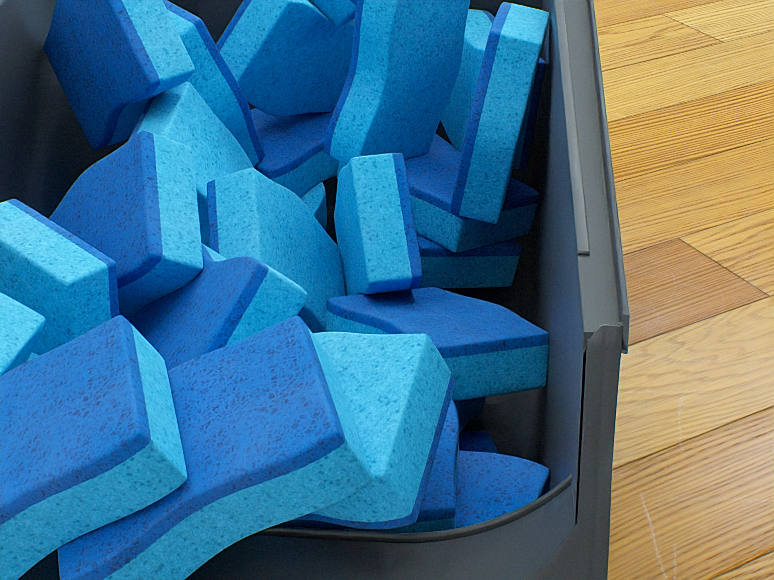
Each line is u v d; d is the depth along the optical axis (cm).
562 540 42.4
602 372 41.2
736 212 89.2
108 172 59.3
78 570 41.6
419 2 69.6
